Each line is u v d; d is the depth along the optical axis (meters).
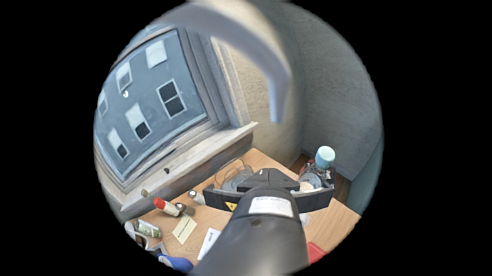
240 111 0.383
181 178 0.331
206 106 0.389
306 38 0.315
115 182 0.144
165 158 0.345
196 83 0.325
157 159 0.313
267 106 0.473
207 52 0.255
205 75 0.321
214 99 0.386
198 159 0.322
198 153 0.356
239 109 0.378
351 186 0.397
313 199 0.058
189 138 0.397
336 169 0.680
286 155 0.856
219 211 0.253
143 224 0.104
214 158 0.391
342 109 0.443
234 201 0.083
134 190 0.235
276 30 0.290
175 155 0.371
